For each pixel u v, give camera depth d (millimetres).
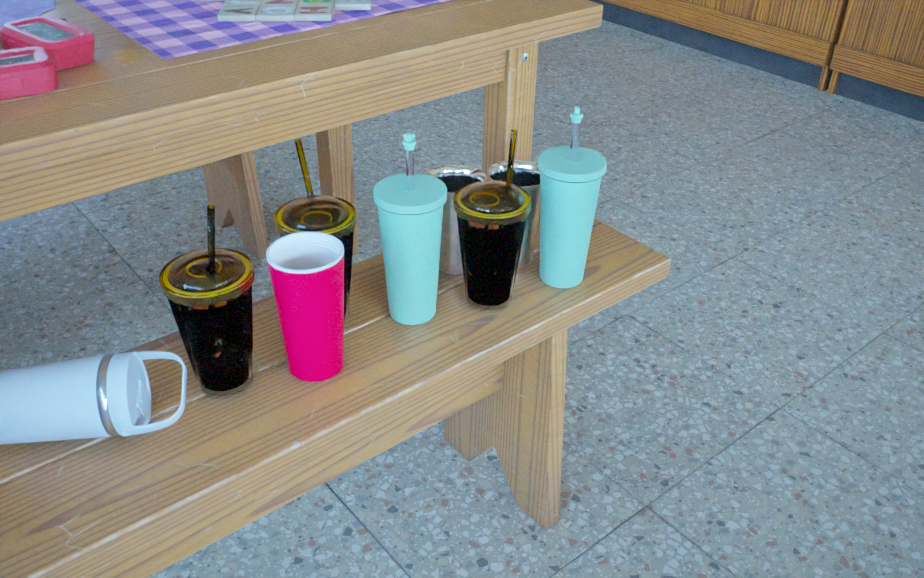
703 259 2130
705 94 3097
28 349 1774
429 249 1049
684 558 1360
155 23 1222
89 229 2195
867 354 1817
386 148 2649
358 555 1352
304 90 1069
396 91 1239
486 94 1420
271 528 1394
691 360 1788
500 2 1353
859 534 1407
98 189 1015
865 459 1554
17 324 1846
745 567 1347
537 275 1219
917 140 2784
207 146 1082
